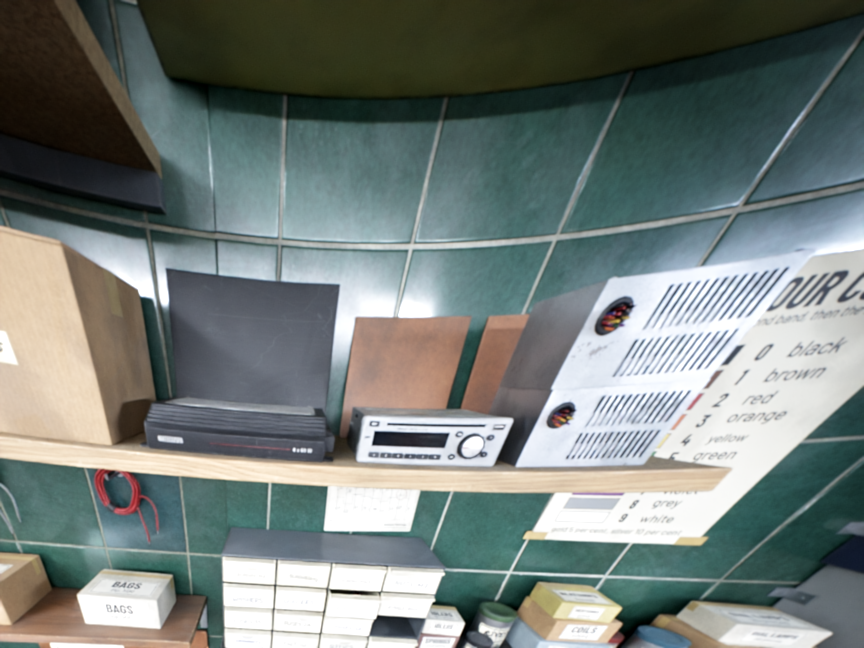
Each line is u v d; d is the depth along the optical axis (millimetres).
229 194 564
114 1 512
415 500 784
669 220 589
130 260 604
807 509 800
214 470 484
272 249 588
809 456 751
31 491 806
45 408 476
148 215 581
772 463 752
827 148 572
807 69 544
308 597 744
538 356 494
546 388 471
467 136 542
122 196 555
